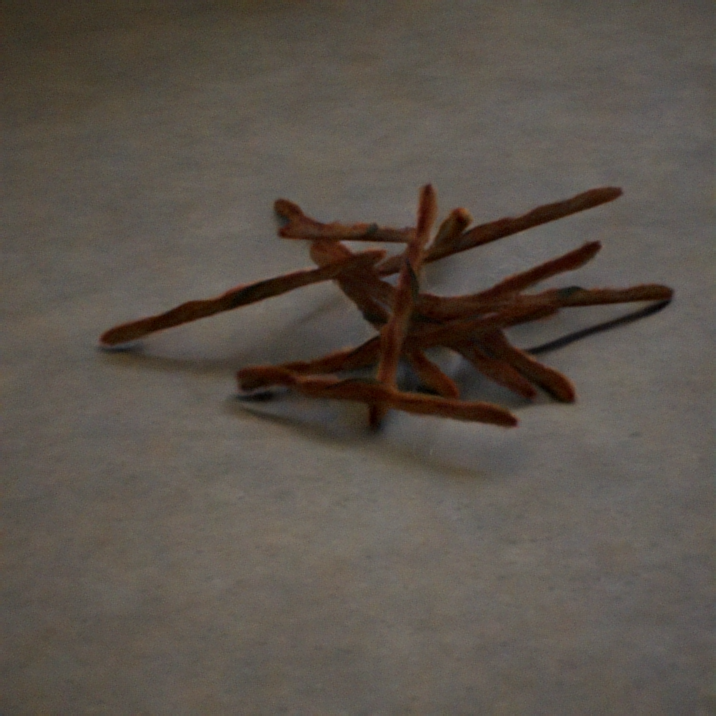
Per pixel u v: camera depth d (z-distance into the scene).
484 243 0.417
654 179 0.493
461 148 0.526
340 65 0.609
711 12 0.636
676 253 0.447
